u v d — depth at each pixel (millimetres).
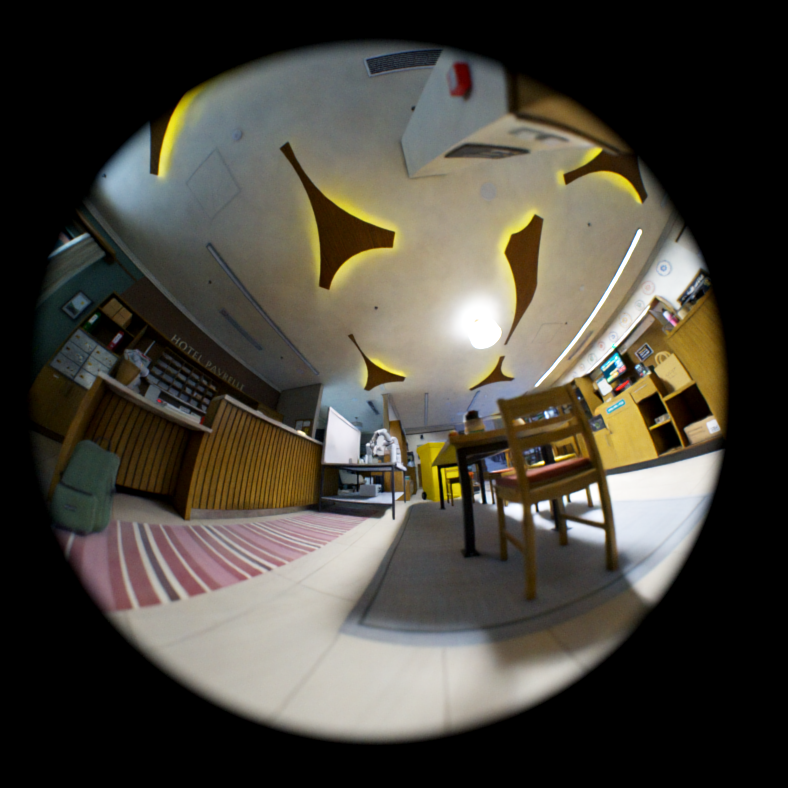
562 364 3306
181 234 888
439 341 3022
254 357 3320
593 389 2425
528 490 398
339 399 5173
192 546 375
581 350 2698
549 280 1576
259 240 1362
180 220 737
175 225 750
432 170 680
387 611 307
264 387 4047
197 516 690
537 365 3458
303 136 482
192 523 587
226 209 903
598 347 2169
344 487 6376
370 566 654
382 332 2870
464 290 2064
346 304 2361
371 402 5330
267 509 1372
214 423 1028
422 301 2300
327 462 2504
